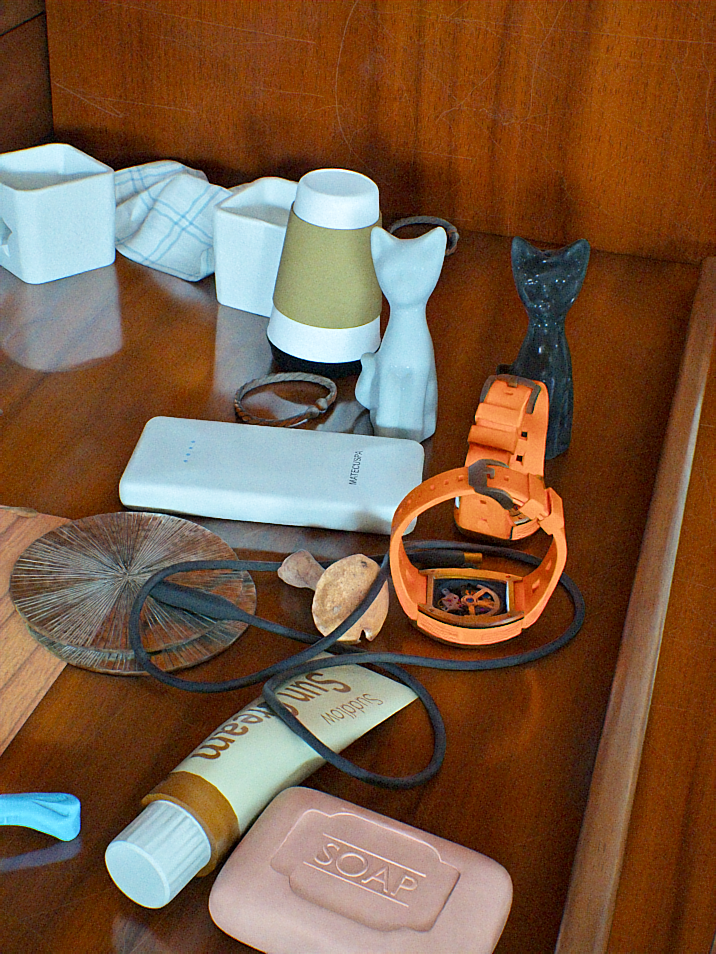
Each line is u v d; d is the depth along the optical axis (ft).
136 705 1.914
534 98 3.143
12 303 2.900
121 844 1.580
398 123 3.257
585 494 2.404
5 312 2.865
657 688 3.851
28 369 2.673
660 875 4.185
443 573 2.120
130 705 1.914
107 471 2.393
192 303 2.940
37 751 1.833
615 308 3.015
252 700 1.934
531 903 1.663
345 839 1.611
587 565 2.233
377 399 2.527
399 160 3.301
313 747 1.738
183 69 3.333
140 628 2.014
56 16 3.353
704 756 3.922
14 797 1.694
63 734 1.861
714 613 3.683
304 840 1.605
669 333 2.928
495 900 1.565
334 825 1.628
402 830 1.632
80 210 2.956
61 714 1.893
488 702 1.953
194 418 2.552
